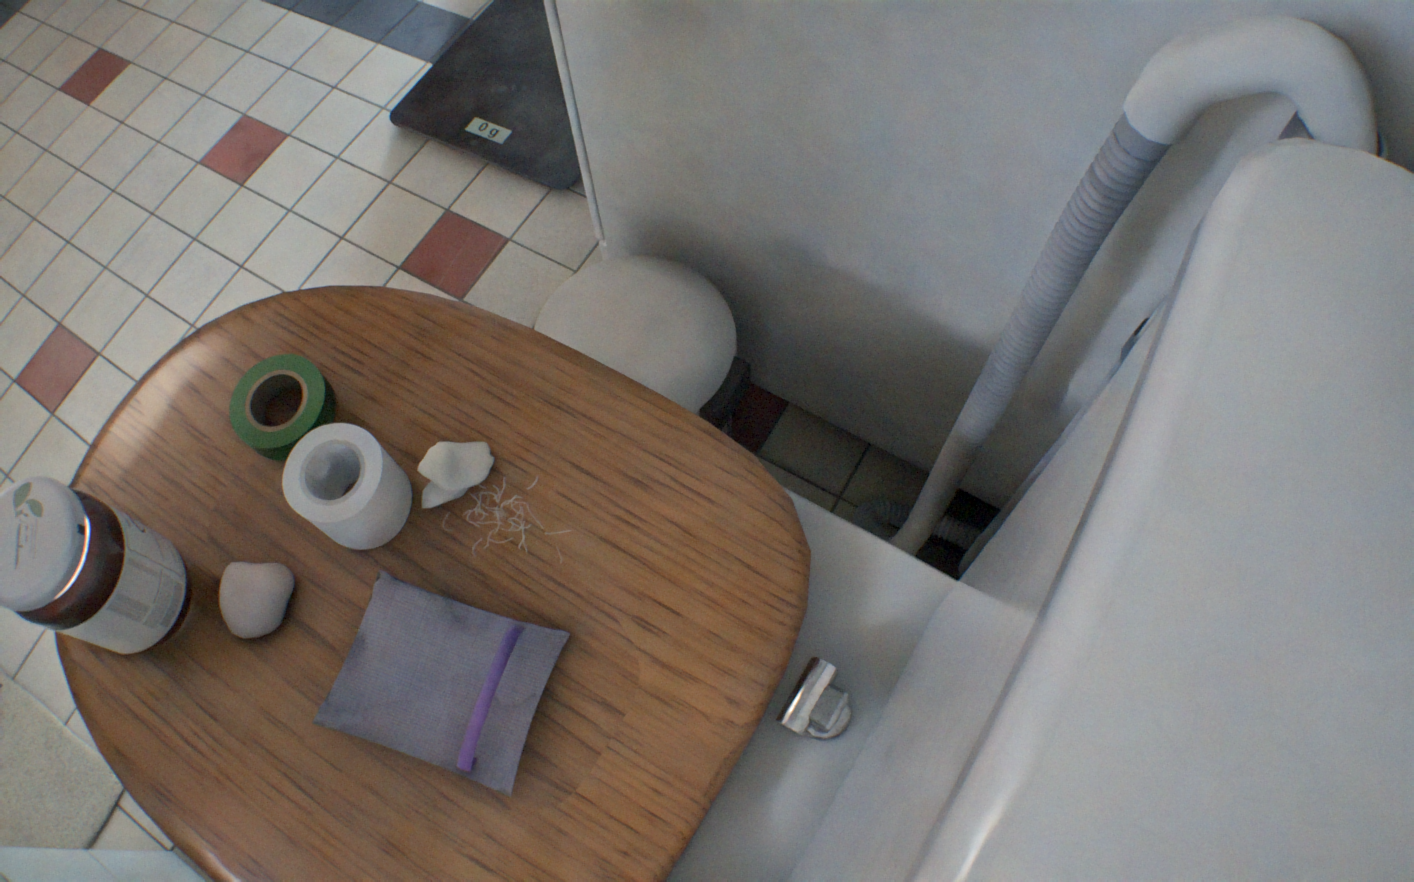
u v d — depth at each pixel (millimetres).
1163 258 536
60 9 1397
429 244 1139
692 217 794
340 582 502
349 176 1190
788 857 480
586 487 522
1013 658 194
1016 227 589
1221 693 135
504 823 448
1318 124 299
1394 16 328
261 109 1252
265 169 1204
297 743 466
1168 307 192
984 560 382
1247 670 136
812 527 557
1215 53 305
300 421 522
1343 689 133
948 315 715
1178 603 142
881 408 906
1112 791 131
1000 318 681
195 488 527
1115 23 420
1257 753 130
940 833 146
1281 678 134
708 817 490
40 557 381
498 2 1285
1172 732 133
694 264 863
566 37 666
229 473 530
